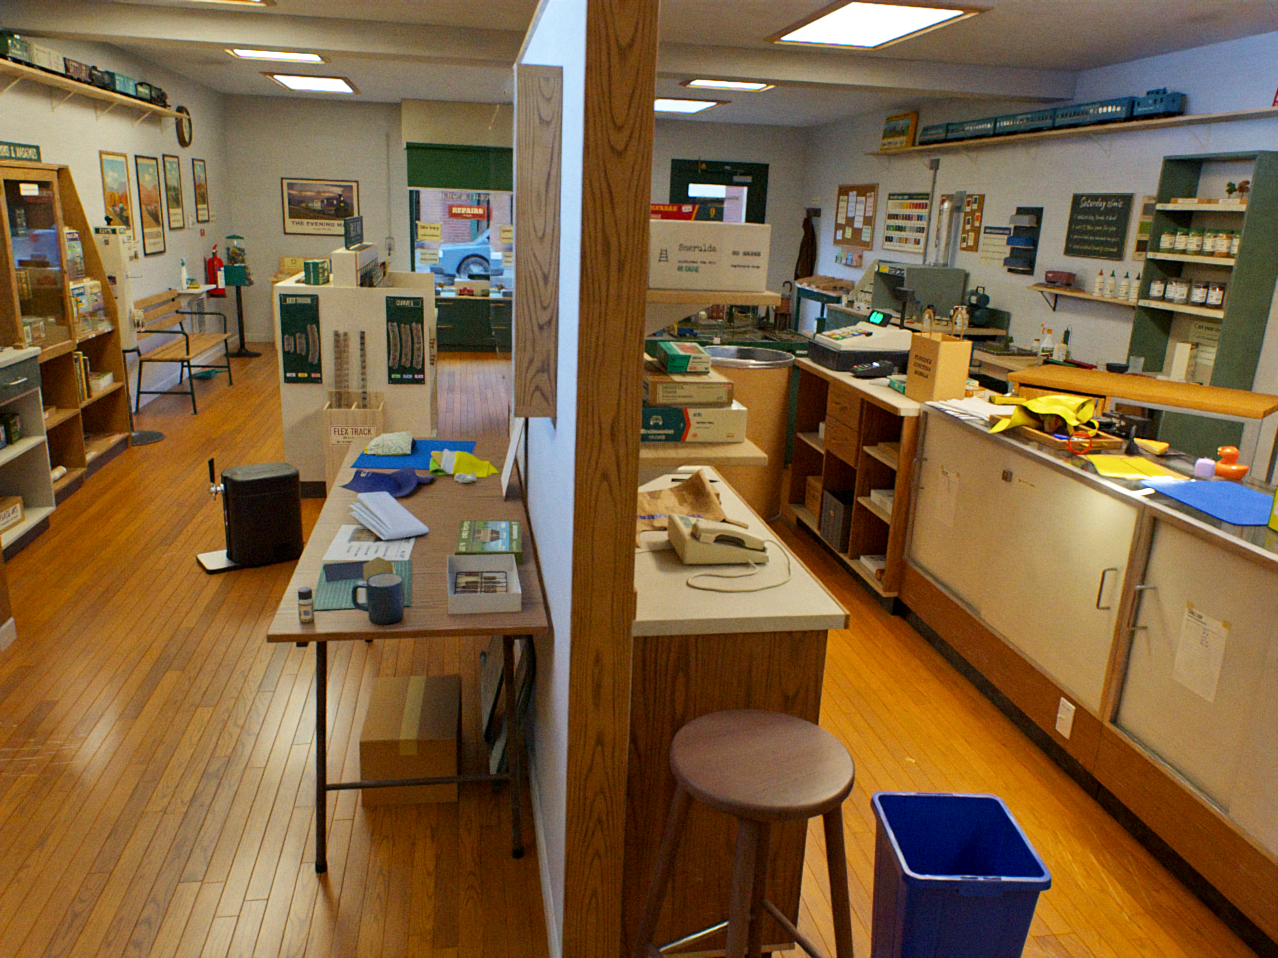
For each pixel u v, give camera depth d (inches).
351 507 108.91
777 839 81.47
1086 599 114.86
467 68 296.50
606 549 68.81
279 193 420.17
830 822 67.16
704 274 69.10
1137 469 116.53
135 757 115.75
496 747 114.38
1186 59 214.88
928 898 75.71
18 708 125.38
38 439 183.90
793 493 211.54
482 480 128.06
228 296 412.52
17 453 174.79
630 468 67.41
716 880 81.61
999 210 290.06
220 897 93.53
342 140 418.46
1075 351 254.63
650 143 61.56
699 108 384.99
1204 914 96.87
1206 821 96.41
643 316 64.58
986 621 136.92
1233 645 93.86
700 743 68.99
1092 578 113.73
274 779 112.59
